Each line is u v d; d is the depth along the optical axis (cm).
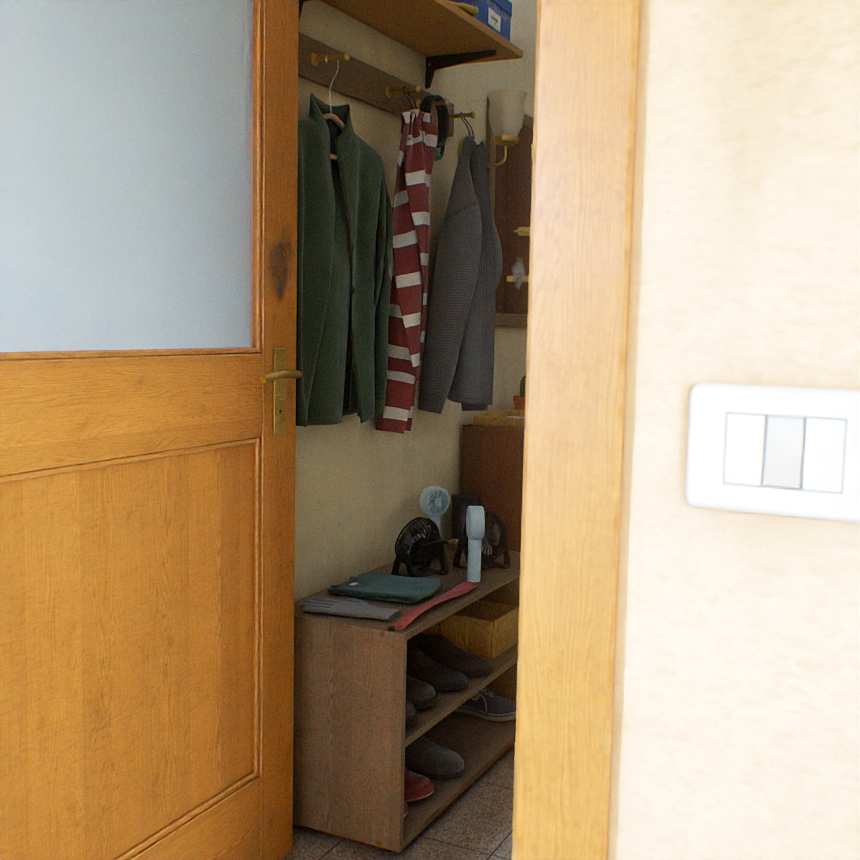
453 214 281.4
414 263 254.3
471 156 282.9
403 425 263.1
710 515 66.7
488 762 257.4
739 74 63.8
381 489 271.2
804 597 64.6
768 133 63.3
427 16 241.3
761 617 65.8
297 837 224.9
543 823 72.4
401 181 253.8
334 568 252.3
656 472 68.1
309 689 222.3
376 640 213.8
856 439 61.6
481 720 283.6
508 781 254.7
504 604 284.5
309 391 227.9
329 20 235.2
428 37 259.0
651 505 68.4
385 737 214.7
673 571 68.1
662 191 66.5
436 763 246.4
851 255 61.8
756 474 64.4
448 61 275.5
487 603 286.7
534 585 71.3
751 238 64.3
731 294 65.1
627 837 71.0
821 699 64.6
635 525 69.0
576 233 68.0
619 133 66.2
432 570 262.8
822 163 62.1
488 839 225.8
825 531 63.7
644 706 69.7
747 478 64.7
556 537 70.3
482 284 285.3
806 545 64.3
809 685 64.8
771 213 63.6
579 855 71.4
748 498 64.7
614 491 68.2
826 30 61.4
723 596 66.8
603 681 69.6
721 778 67.8
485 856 218.6
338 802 221.3
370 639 214.5
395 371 261.3
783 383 64.1
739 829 67.5
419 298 255.8
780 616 65.3
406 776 236.6
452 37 258.6
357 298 240.5
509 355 345.5
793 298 63.4
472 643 271.5
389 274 249.5
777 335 64.0
